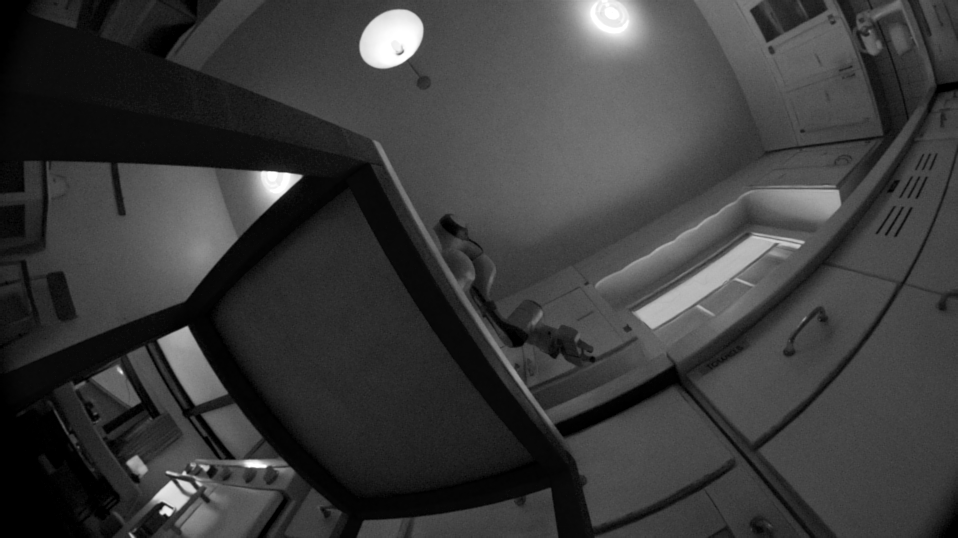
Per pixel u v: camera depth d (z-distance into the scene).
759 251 1.329
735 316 0.364
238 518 0.240
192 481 0.309
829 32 0.839
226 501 0.287
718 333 0.358
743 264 1.333
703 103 1.941
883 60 0.636
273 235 0.187
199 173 1.766
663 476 0.228
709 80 1.910
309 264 0.216
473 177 2.028
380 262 0.215
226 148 0.071
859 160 0.829
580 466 0.302
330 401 0.236
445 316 0.194
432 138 1.987
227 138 0.068
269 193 2.025
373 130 1.971
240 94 0.073
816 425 0.154
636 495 0.222
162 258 1.198
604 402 0.377
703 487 0.196
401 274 0.190
